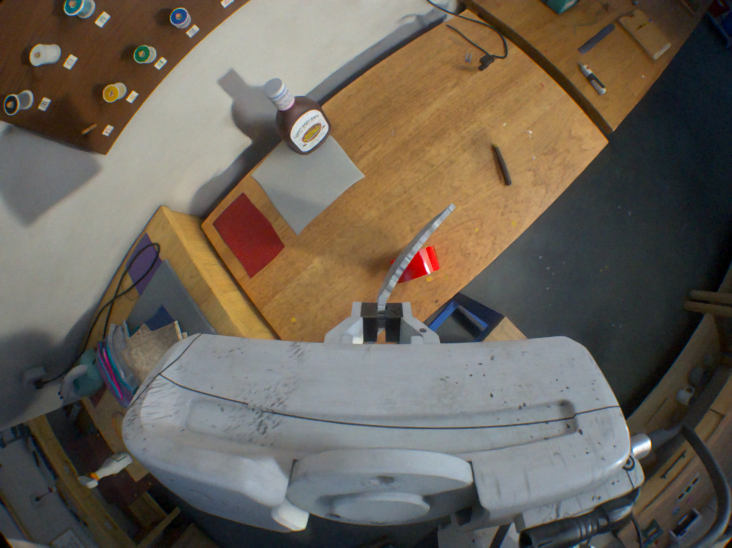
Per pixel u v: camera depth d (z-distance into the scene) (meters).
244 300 0.711
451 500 0.070
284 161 0.686
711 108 1.033
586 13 0.549
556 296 1.303
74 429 1.600
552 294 1.306
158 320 0.608
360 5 0.501
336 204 0.672
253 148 0.737
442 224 0.643
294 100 0.494
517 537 0.283
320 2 0.435
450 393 0.094
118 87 0.272
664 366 1.187
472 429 0.082
